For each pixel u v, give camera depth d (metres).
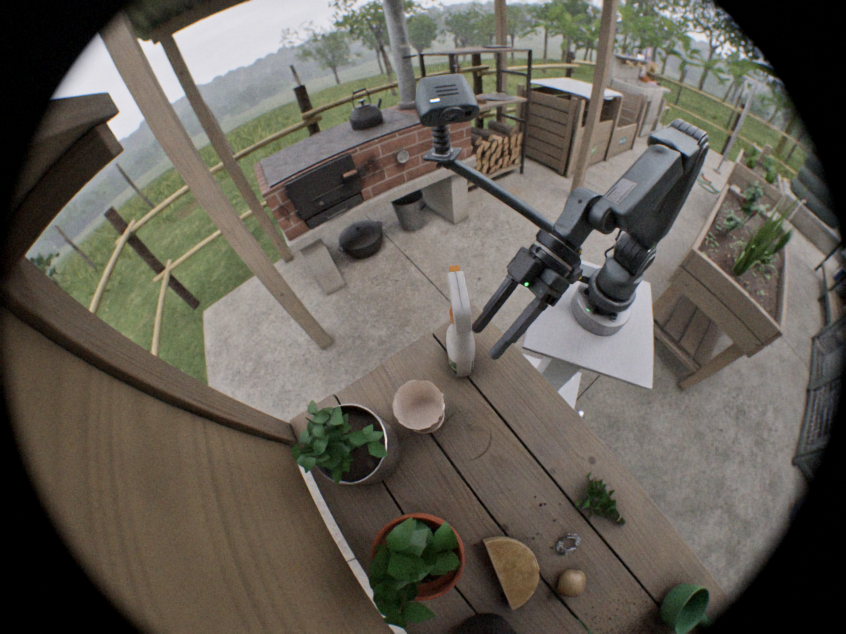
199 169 0.626
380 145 1.287
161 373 0.235
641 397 1.162
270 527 0.266
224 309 1.962
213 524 0.187
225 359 1.670
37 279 0.093
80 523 0.063
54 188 0.071
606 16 0.877
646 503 0.325
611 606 0.232
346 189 1.352
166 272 1.600
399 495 0.418
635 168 0.240
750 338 0.643
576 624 0.229
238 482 0.274
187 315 2.011
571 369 0.759
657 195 0.227
